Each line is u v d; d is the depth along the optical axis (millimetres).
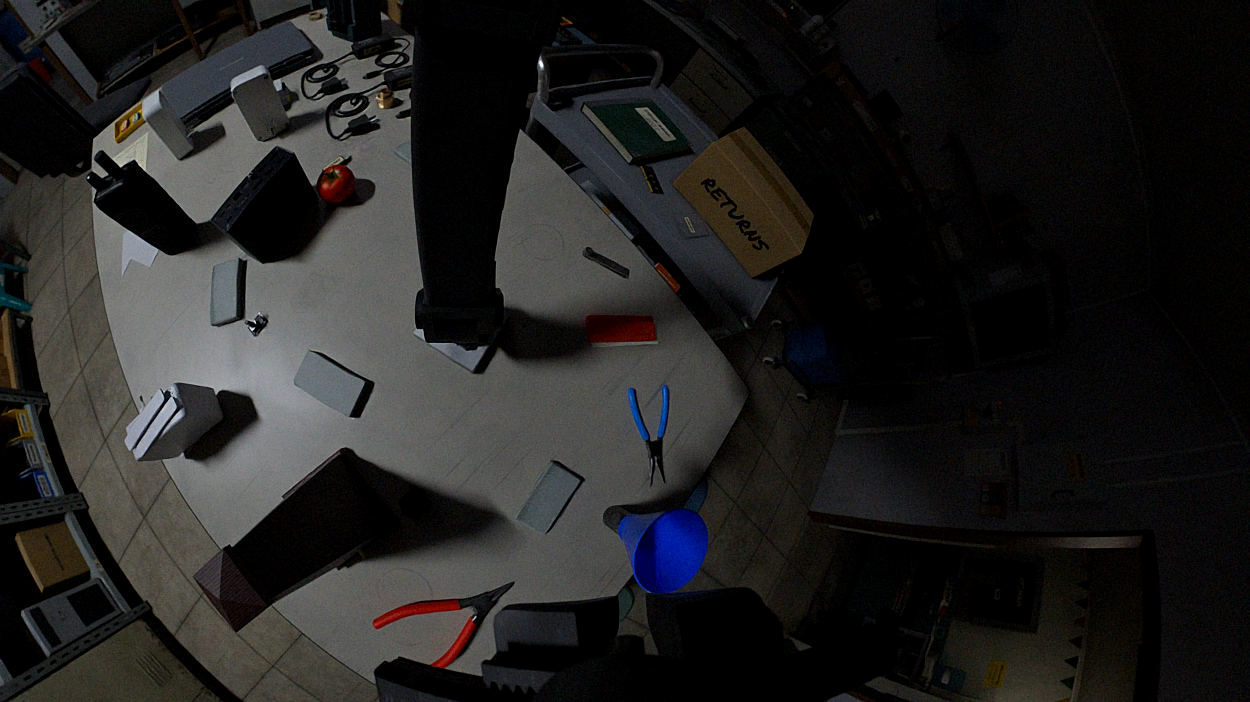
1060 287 576
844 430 1984
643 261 517
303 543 143
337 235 310
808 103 1073
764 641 56
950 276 1329
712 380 531
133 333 129
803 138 1148
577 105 489
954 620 1455
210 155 201
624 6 1463
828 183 1221
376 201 341
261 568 95
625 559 396
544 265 436
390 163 356
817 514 1654
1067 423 509
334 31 298
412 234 359
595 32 1512
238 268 228
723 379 544
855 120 1208
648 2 1008
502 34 70
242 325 233
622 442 433
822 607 1695
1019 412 822
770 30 1117
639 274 507
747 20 1155
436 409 337
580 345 436
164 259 164
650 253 898
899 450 1469
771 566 1495
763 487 1562
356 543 199
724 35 1179
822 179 1230
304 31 279
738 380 562
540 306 421
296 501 163
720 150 431
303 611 195
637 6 1423
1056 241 593
